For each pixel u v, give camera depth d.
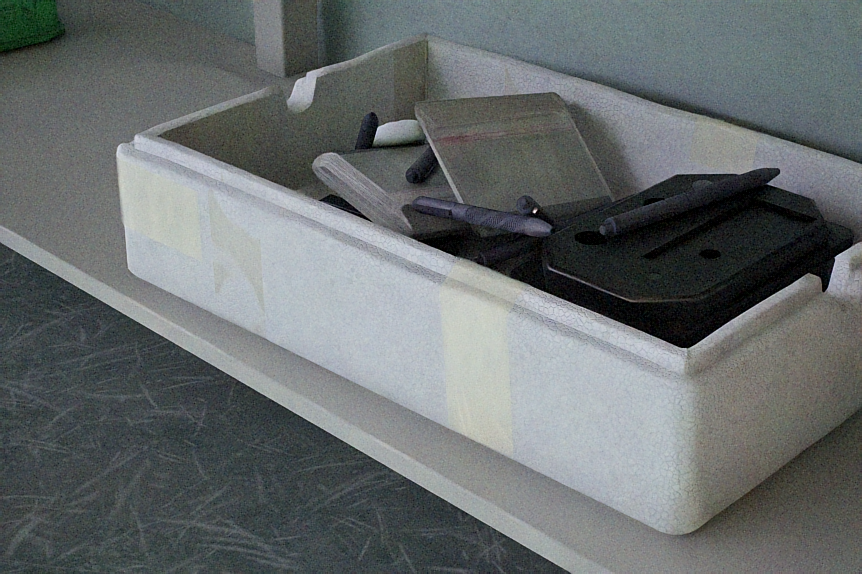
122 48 1.564
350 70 1.239
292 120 1.212
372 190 1.122
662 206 1.016
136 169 1.111
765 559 0.878
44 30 1.571
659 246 0.991
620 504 0.909
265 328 1.074
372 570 1.228
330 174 1.141
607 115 1.193
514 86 1.244
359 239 0.998
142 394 1.444
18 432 1.392
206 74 1.504
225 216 1.062
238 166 1.187
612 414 0.890
